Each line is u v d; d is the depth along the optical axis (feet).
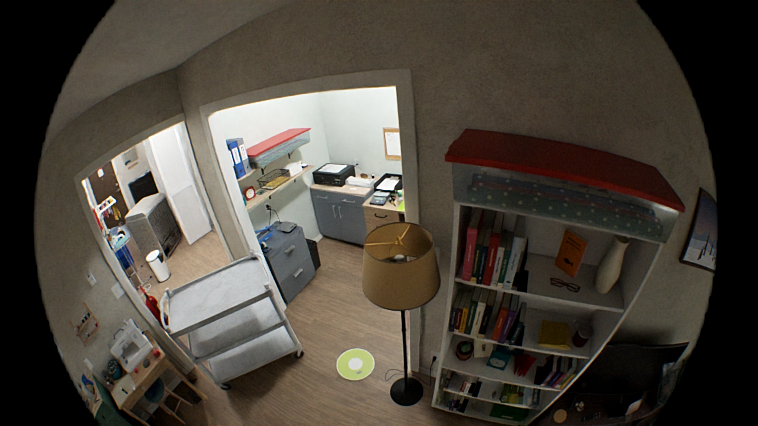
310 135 11.002
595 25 1.688
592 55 1.951
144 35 1.836
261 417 5.859
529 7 2.032
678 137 1.595
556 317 3.738
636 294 2.116
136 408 4.525
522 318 3.253
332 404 6.294
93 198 14.007
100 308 4.129
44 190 2.017
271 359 6.928
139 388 3.992
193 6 1.865
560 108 2.533
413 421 5.697
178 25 2.245
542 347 3.356
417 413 5.881
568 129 2.607
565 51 2.125
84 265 3.713
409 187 4.073
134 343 4.736
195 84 5.140
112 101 3.775
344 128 11.209
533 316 3.873
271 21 3.511
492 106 2.953
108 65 1.846
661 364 2.342
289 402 6.335
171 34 2.454
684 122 1.380
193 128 6.044
